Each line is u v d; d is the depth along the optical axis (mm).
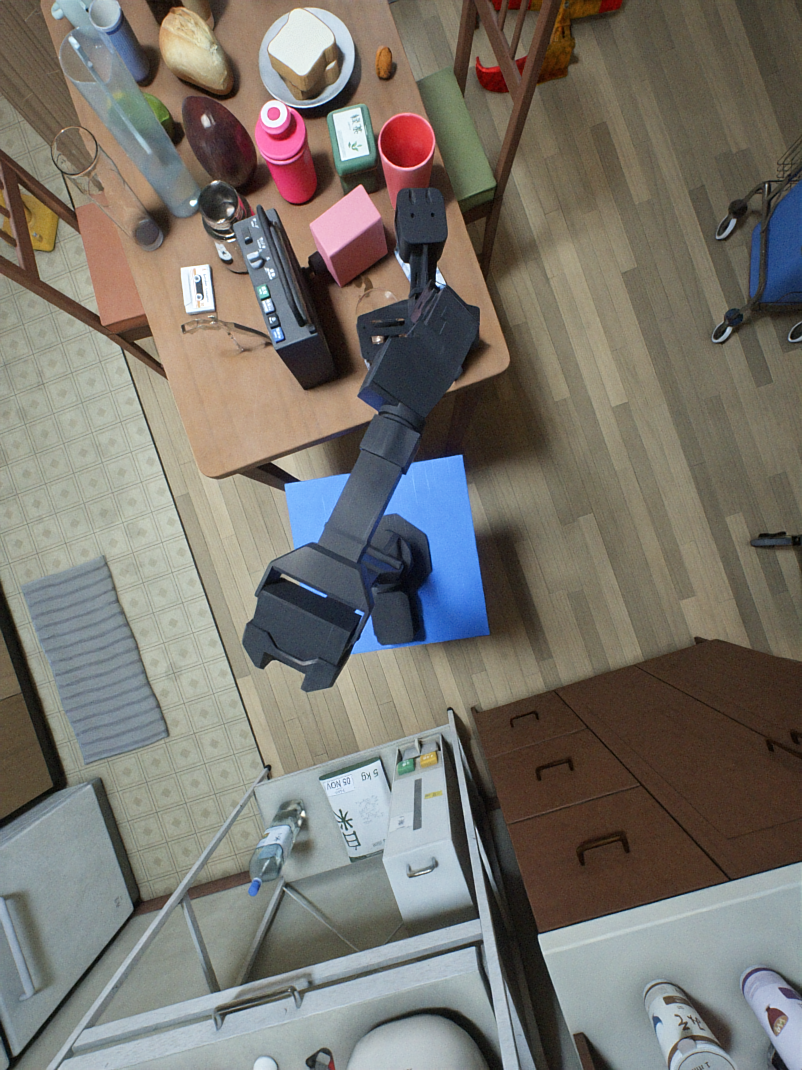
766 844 560
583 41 1312
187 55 613
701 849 593
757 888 506
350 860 1224
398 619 655
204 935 1192
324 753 1396
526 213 1330
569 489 1335
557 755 917
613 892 566
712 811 639
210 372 683
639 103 1305
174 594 1417
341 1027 531
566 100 1318
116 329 997
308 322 519
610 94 1310
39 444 1438
